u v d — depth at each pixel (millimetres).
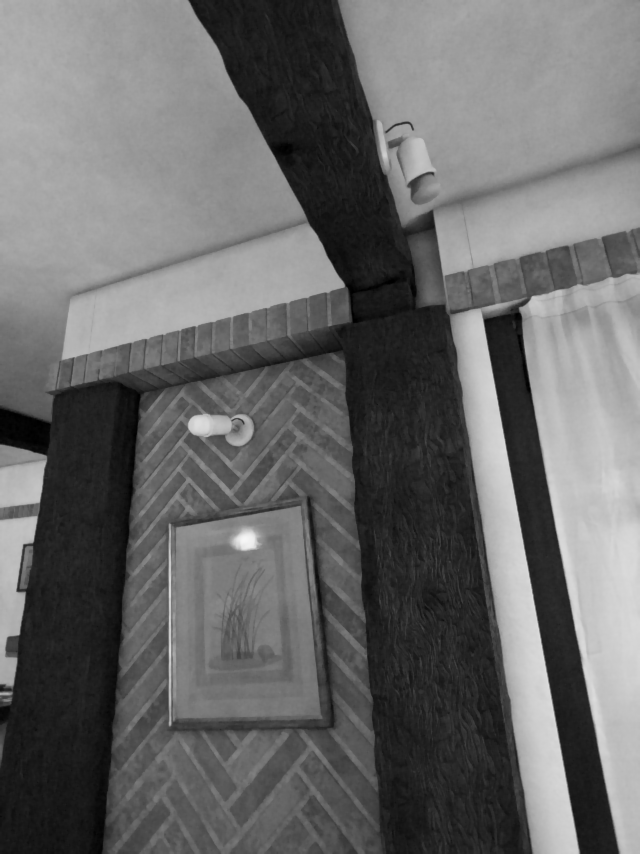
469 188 1269
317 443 1327
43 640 1337
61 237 1614
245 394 1466
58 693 1269
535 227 1207
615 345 1057
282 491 1325
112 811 1237
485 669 915
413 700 940
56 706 1258
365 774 1052
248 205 1513
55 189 1420
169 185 1424
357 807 1039
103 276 1825
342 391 1347
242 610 1253
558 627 995
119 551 1429
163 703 1270
